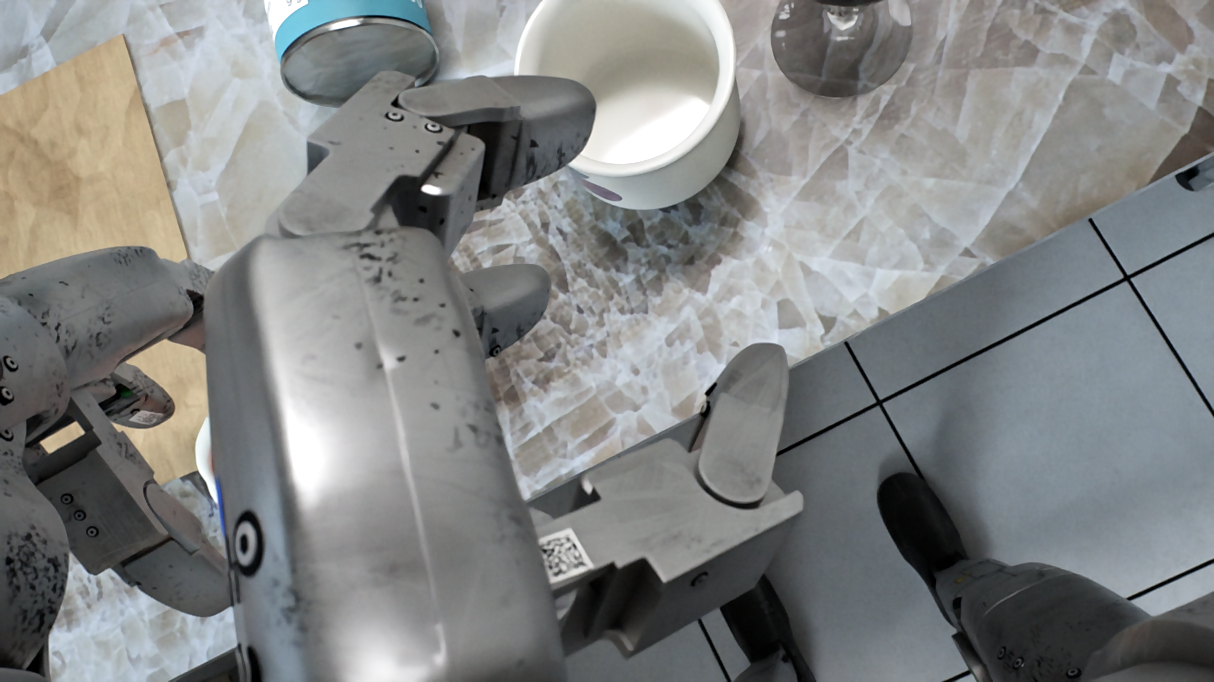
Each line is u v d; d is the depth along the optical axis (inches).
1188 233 41.12
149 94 18.73
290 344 4.54
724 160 15.23
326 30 14.67
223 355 4.82
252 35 18.38
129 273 11.44
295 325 4.62
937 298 43.04
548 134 7.61
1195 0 14.78
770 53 16.13
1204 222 41.04
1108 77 14.92
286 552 4.10
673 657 43.71
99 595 17.68
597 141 16.30
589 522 5.57
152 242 18.27
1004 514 41.39
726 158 15.27
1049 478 41.18
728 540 5.75
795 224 15.71
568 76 15.74
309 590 4.05
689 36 15.41
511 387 16.43
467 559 4.33
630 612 5.88
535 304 9.36
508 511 4.61
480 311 8.66
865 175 15.55
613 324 16.17
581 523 5.55
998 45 15.34
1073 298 41.81
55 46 19.35
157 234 18.26
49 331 10.01
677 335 15.91
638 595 5.74
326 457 4.23
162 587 11.58
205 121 18.38
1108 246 41.81
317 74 16.04
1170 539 39.91
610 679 44.20
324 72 16.05
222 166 18.18
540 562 4.69
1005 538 41.27
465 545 4.35
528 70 13.95
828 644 42.33
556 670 4.42
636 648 5.97
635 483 5.92
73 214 18.73
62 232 18.74
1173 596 39.64
